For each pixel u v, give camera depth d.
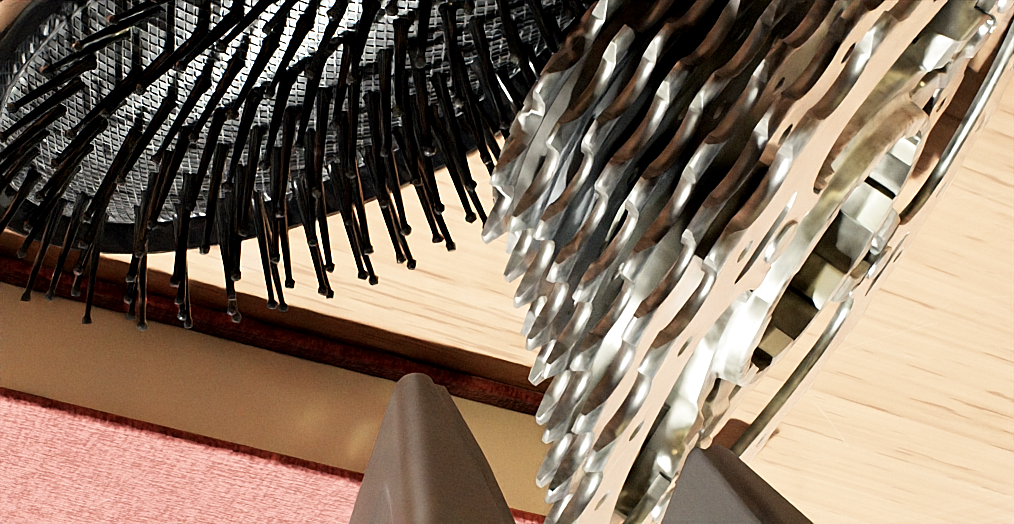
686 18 0.231
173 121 0.273
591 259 0.234
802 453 0.383
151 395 0.340
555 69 0.234
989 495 0.394
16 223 0.307
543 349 0.247
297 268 0.338
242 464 0.339
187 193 0.282
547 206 0.242
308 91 0.256
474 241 0.330
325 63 0.261
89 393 0.336
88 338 0.341
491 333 0.352
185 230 0.280
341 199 0.283
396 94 0.247
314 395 0.353
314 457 0.347
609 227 0.232
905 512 0.401
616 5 0.236
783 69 0.212
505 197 0.248
